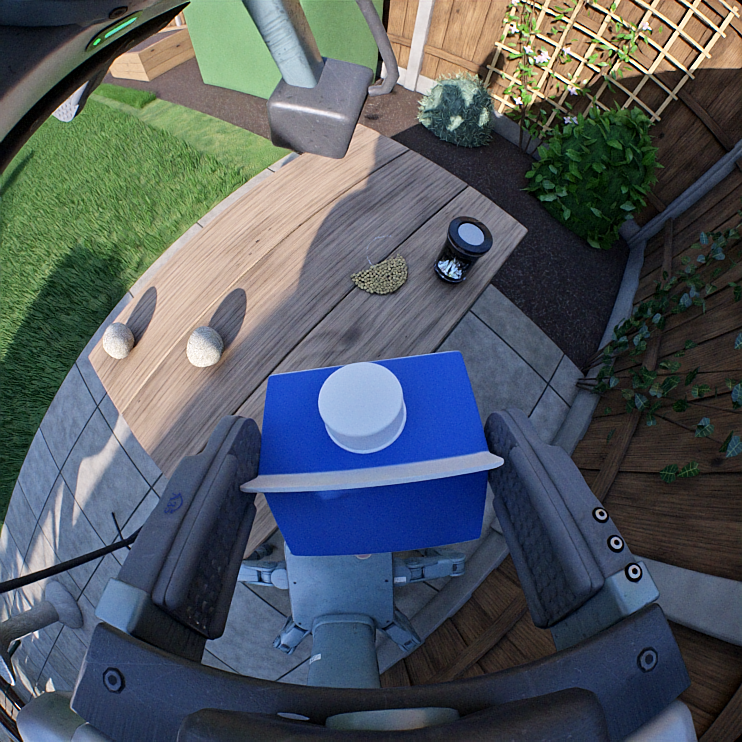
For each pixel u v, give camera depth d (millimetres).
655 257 1014
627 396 691
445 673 500
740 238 357
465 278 460
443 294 450
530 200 1314
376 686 357
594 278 1235
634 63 450
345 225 468
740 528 168
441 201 495
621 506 527
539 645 399
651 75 433
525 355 1107
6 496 743
